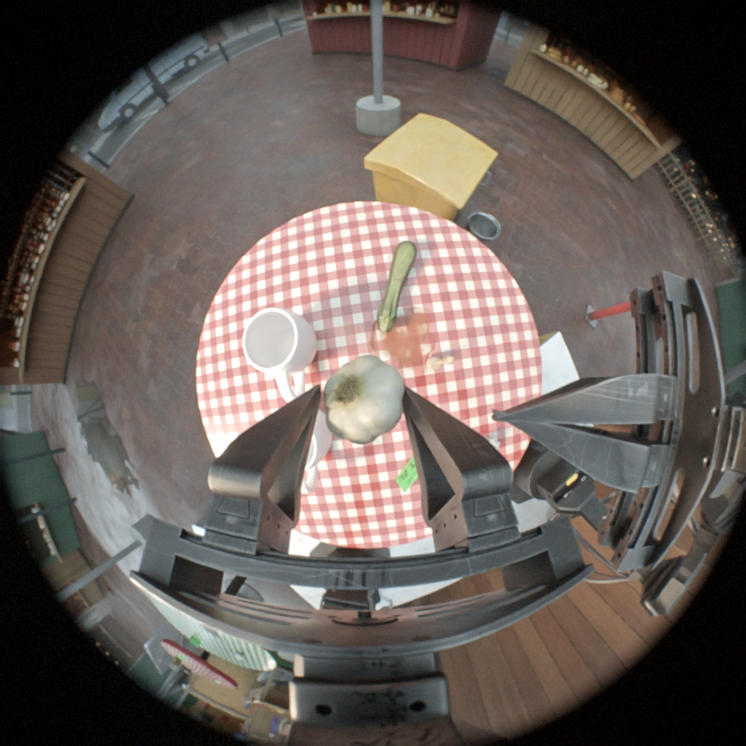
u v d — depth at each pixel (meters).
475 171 0.854
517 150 1.384
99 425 1.503
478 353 0.377
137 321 1.471
